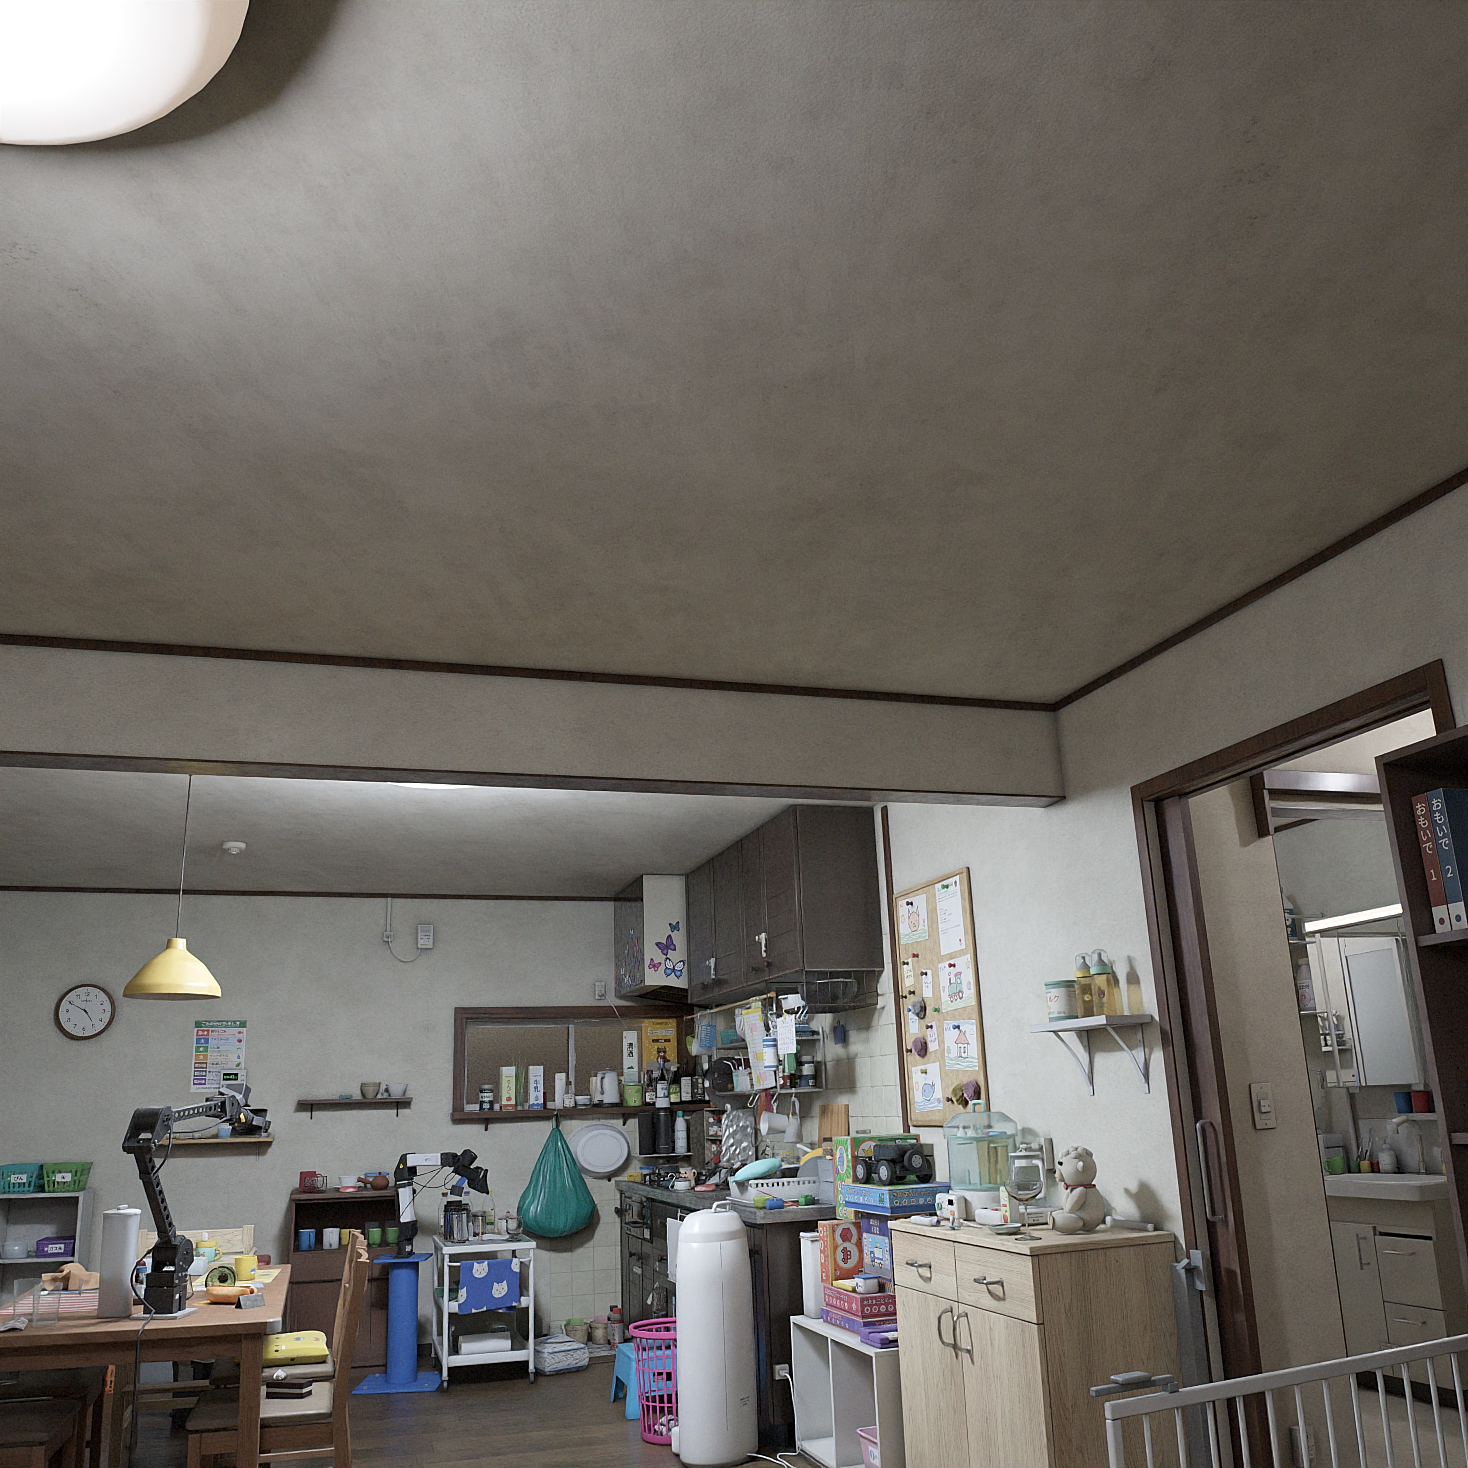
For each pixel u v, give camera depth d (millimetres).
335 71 1442
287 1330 5808
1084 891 3763
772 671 3570
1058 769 3917
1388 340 2056
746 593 3014
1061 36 1433
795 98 1515
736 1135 6380
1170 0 1385
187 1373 4974
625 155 1598
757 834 5565
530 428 2243
